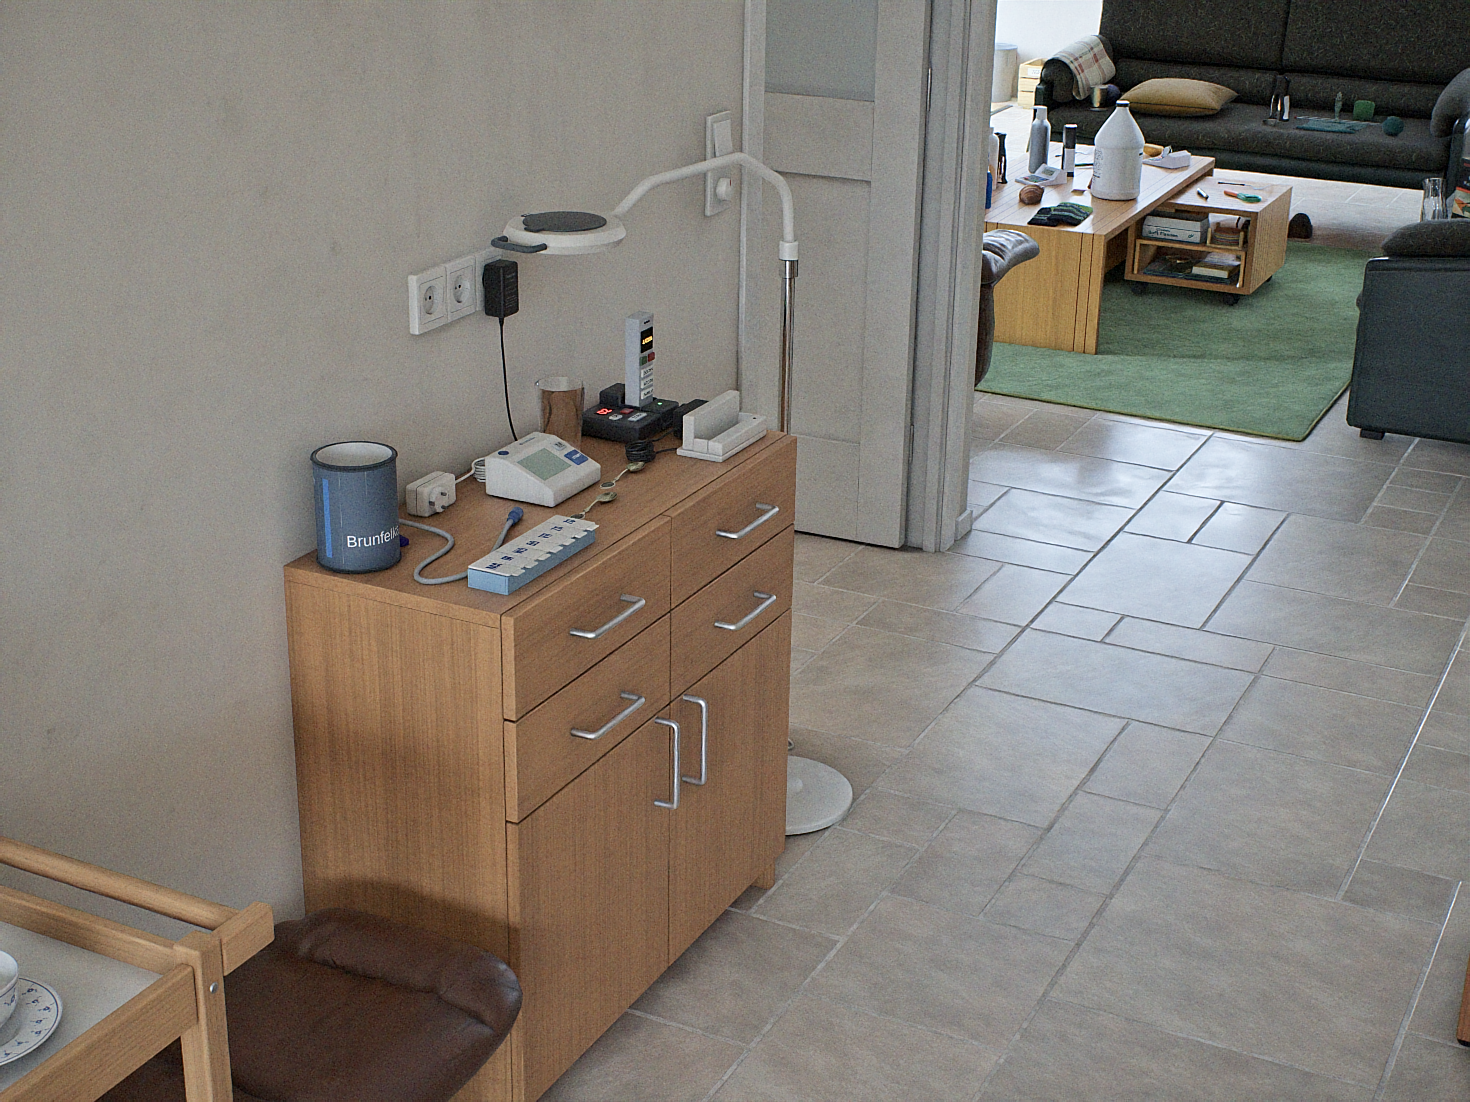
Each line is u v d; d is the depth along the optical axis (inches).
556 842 107.53
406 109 107.55
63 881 81.40
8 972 73.03
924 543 192.85
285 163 99.72
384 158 106.62
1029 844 142.75
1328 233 318.37
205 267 95.96
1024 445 222.08
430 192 110.76
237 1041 93.92
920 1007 124.39
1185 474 214.25
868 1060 119.38
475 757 103.34
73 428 90.23
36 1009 73.27
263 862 108.11
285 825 109.26
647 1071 118.06
